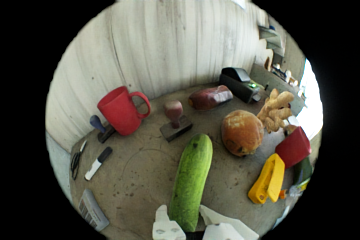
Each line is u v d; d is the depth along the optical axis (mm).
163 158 140
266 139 145
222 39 203
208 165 98
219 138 162
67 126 87
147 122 199
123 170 118
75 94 83
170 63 215
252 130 103
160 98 270
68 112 79
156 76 225
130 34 93
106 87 154
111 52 100
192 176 83
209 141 116
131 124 165
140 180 110
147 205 81
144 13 56
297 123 151
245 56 323
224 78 277
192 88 310
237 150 119
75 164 77
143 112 226
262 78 404
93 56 70
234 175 109
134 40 113
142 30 100
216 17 111
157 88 256
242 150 110
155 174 120
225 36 192
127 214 58
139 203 81
